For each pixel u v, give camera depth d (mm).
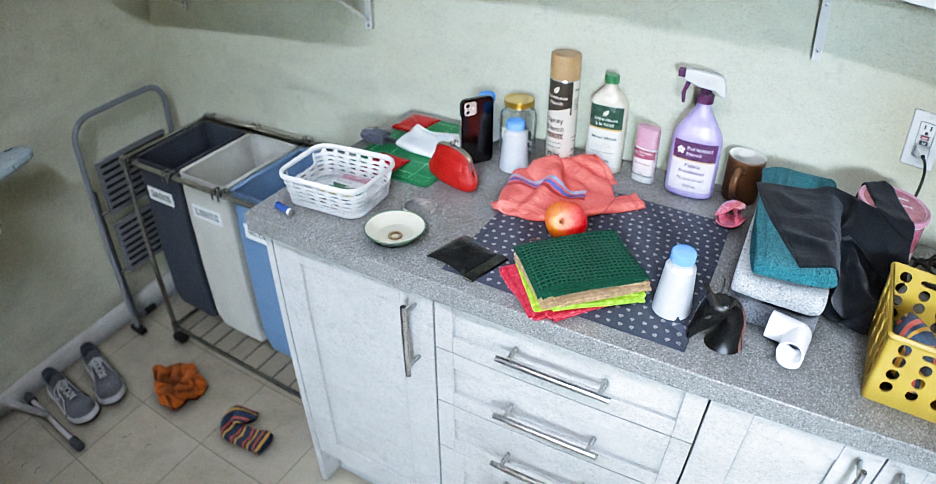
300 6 1642
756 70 1145
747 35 1120
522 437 1168
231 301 1887
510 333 1054
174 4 1901
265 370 2093
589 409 1039
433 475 1407
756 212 970
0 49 1546
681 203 1221
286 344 1837
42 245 1873
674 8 1168
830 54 1051
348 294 1230
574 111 1293
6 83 1599
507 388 1117
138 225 2094
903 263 891
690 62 1208
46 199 1845
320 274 1246
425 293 1038
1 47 1547
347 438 1544
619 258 967
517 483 1255
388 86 1631
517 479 1248
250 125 1918
